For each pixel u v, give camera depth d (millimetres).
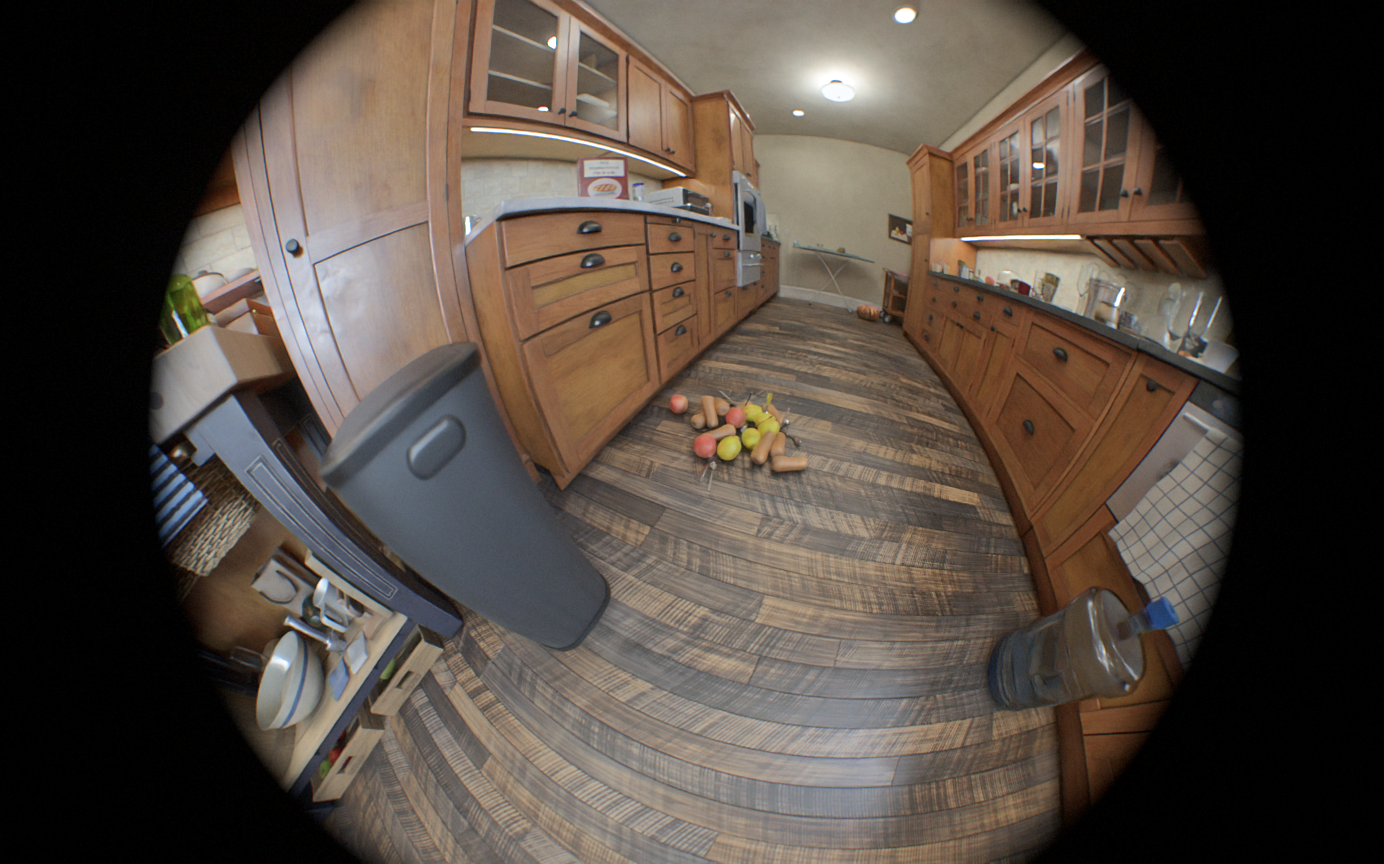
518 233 388
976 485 708
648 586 616
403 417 137
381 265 189
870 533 677
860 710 258
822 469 918
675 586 616
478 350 238
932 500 718
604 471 961
